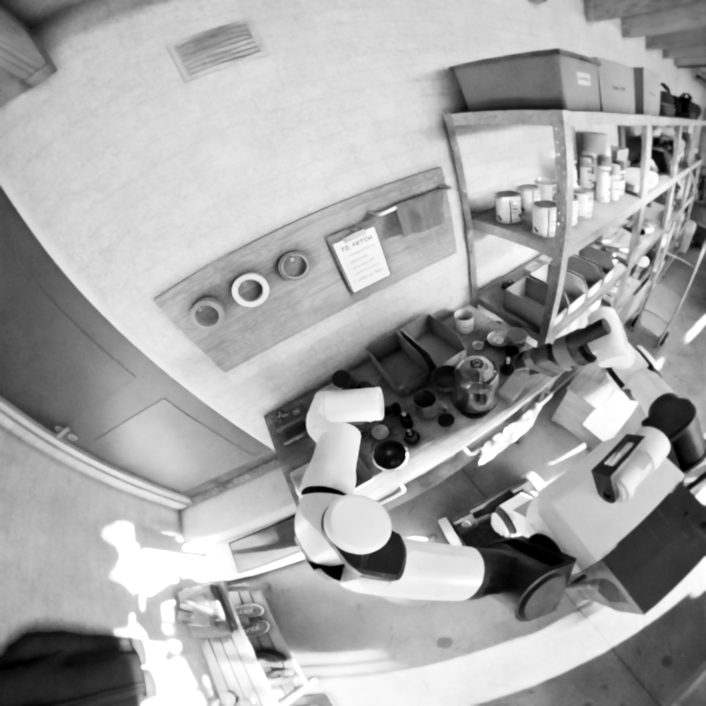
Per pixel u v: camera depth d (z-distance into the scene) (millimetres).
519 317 1120
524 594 203
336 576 265
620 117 446
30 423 735
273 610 1129
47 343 667
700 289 1542
